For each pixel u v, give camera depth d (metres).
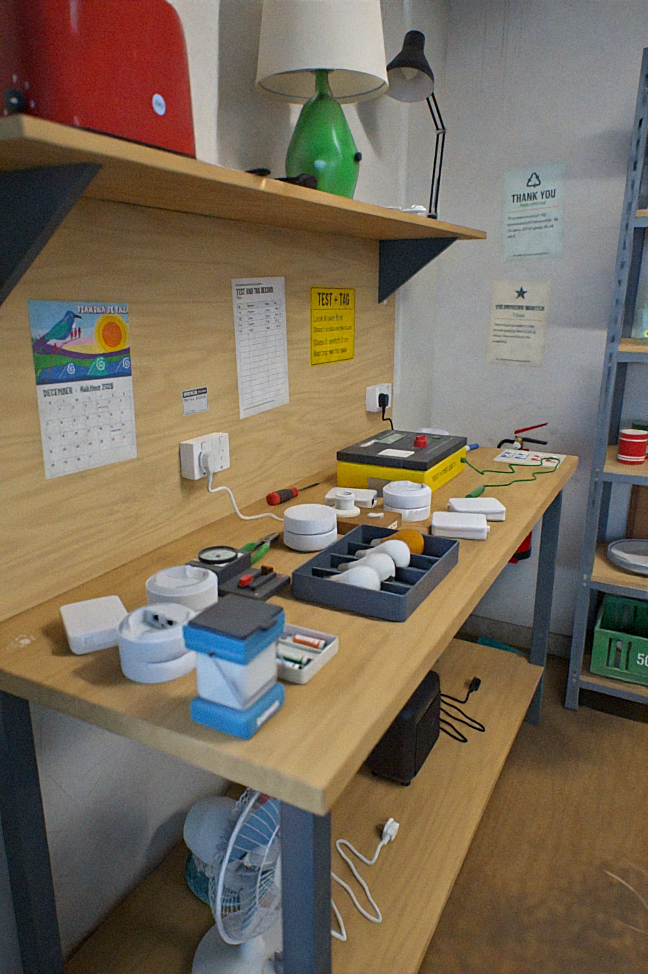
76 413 1.103
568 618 2.620
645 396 2.296
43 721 1.155
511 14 2.206
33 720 1.136
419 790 1.646
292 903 0.795
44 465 1.062
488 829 1.820
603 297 2.281
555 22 2.155
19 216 0.847
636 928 1.549
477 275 2.456
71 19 0.748
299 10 1.222
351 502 1.417
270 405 1.608
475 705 1.977
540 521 2.575
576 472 2.466
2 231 0.867
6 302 0.970
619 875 1.684
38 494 1.060
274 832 1.073
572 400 2.410
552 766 2.056
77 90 0.764
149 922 1.315
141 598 1.110
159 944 1.273
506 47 2.235
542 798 1.929
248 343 1.496
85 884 1.302
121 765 1.344
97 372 1.130
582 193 2.234
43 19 0.733
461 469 1.849
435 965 1.464
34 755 1.052
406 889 1.381
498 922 1.560
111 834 1.347
